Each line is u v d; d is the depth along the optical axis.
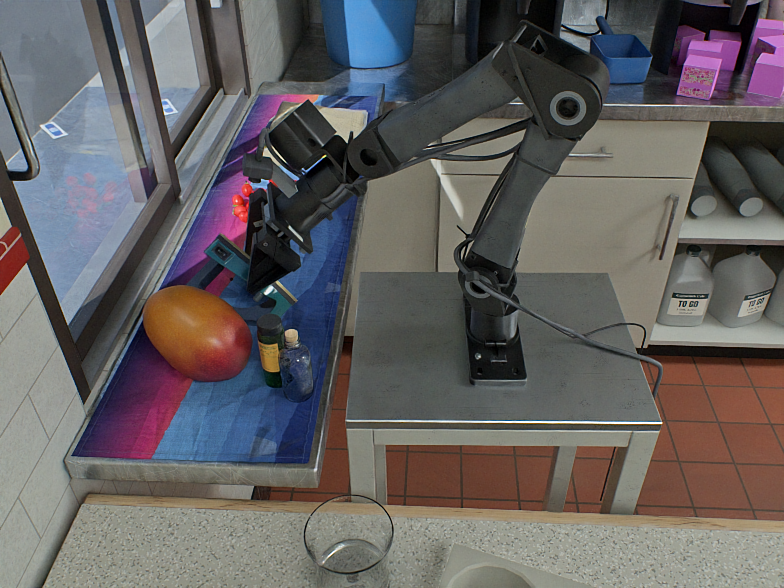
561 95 0.736
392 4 1.838
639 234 1.977
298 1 2.177
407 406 0.912
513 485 1.951
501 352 0.975
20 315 0.746
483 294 0.923
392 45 1.911
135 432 0.866
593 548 0.795
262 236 0.916
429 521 0.824
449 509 0.837
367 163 0.897
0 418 0.716
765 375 2.274
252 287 0.981
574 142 0.775
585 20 2.201
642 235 1.978
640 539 0.803
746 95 1.775
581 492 1.931
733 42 1.864
